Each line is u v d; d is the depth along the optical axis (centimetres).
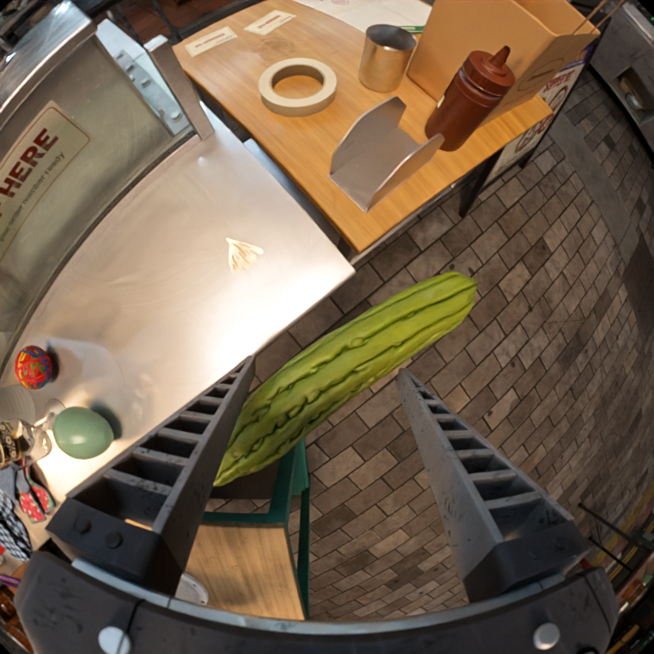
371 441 113.6
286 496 45.2
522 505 6.2
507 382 115.4
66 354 25.5
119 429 26.0
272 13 33.5
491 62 18.6
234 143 25.7
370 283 112.0
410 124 35.2
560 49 16.1
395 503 114.9
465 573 5.6
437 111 29.6
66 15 6.4
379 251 112.0
